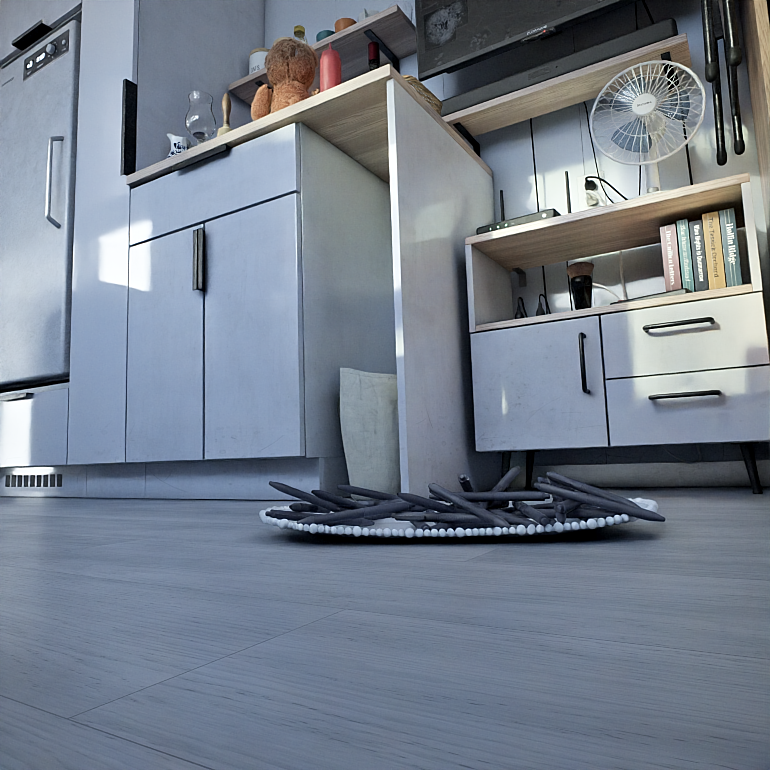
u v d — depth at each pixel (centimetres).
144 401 163.5
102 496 180.3
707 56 107.0
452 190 151.1
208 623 35.6
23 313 198.8
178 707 23.3
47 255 193.9
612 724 20.6
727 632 30.4
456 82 187.3
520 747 19.3
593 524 61.1
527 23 159.9
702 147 149.1
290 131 143.4
